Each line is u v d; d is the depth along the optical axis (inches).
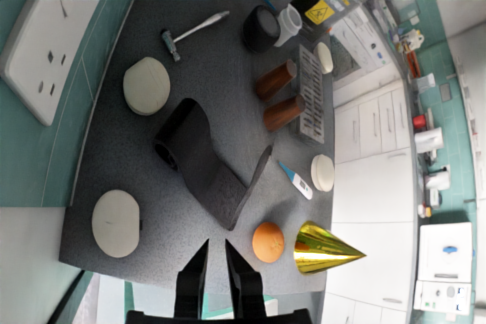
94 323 35.42
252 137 17.17
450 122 52.03
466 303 27.18
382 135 59.82
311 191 19.56
